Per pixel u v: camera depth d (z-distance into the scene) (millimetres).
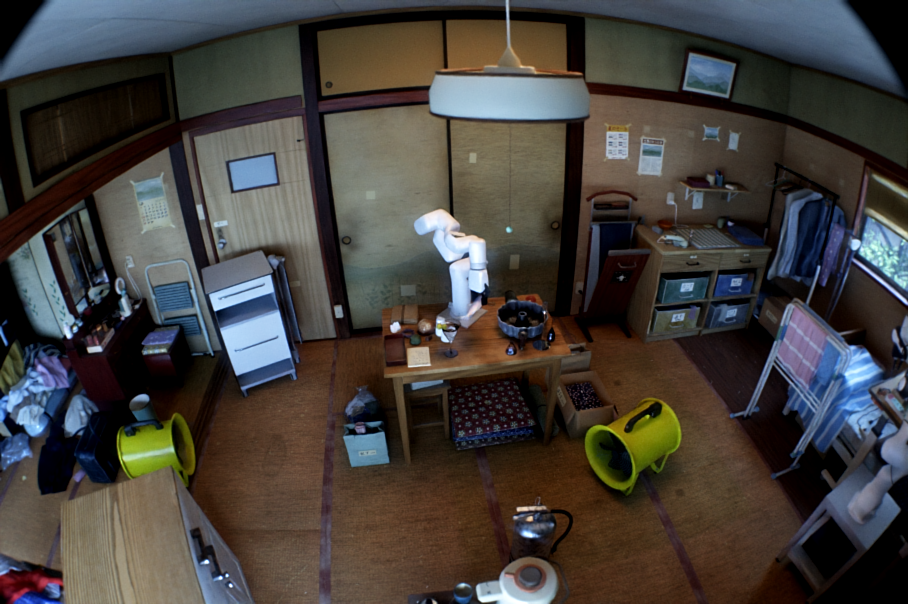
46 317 3188
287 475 2537
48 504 2111
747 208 3470
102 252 2946
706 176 3273
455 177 3117
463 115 1104
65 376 3026
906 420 1189
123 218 2855
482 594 1233
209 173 2825
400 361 2228
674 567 1894
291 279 3366
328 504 2369
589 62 2721
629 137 3053
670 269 3109
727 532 2000
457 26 2530
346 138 2899
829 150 2588
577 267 3611
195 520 1571
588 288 3493
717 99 2902
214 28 1852
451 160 3045
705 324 3519
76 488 2276
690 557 1923
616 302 3473
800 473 2212
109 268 3031
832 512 1419
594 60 2714
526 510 1757
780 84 2812
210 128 2639
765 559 1796
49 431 2697
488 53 2654
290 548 2119
